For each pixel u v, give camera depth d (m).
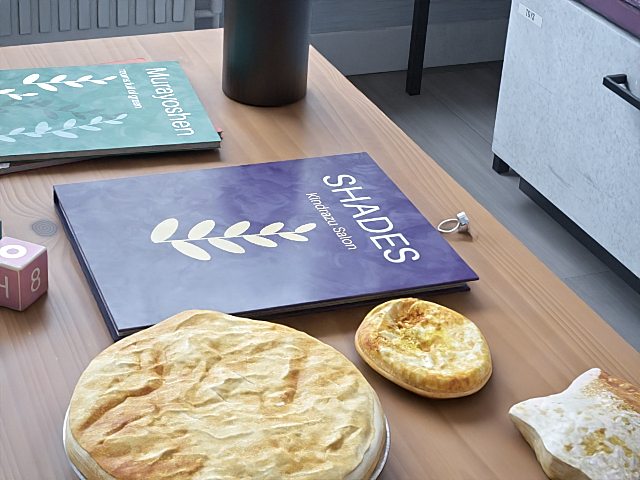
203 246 1.145
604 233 1.981
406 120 2.525
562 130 2.046
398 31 2.687
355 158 1.310
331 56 2.655
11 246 1.085
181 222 1.179
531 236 2.168
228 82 1.455
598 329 1.110
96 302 1.097
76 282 1.121
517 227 2.192
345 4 2.627
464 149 2.433
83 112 1.370
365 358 1.028
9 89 1.407
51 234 1.186
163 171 1.304
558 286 1.166
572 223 2.173
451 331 1.052
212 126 1.361
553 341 1.090
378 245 1.166
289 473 0.855
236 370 0.942
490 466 0.947
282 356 0.964
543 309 1.132
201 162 1.326
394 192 1.254
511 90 2.166
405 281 1.117
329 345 1.065
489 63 2.798
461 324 1.059
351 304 1.113
